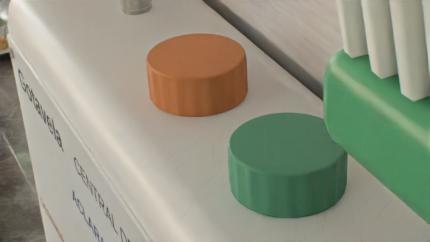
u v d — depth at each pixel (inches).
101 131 17.89
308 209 14.69
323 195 14.67
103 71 19.27
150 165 16.42
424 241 14.44
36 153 24.19
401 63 9.72
